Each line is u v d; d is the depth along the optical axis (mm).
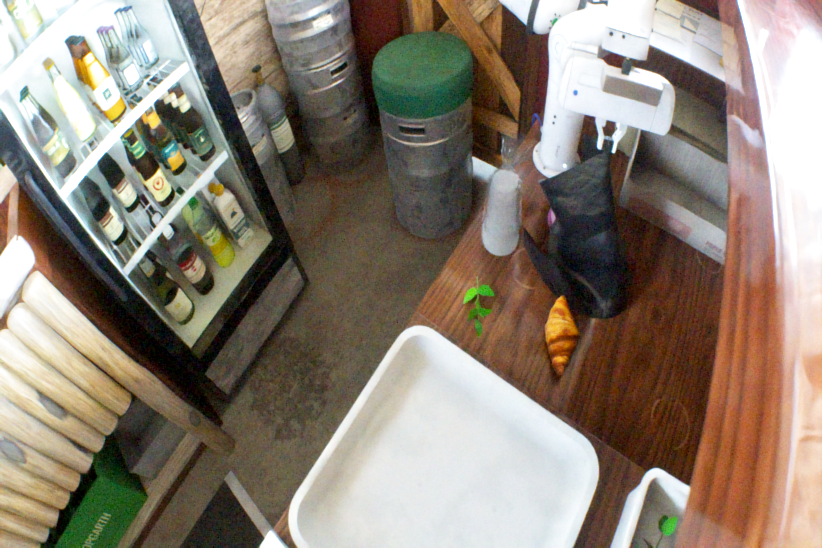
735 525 87
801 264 124
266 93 1559
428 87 1120
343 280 1564
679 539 120
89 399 679
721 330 164
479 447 425
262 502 1121
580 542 355
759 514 77
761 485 82
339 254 1639
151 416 1184
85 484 953
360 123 1801
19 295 492
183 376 1220
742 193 186
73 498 914
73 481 656
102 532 867
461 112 1248
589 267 642
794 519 76
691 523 117
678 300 629
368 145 1942
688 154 719
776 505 75
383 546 378
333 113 1661
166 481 1070
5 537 468
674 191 767
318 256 1647
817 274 119
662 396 544
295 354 1406
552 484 391
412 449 433
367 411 446
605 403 556
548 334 603
